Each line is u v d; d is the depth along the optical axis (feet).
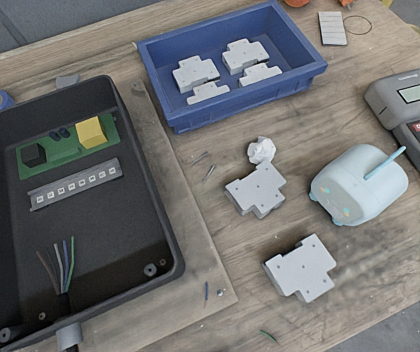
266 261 1.199
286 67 1.757
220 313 1.212
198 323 1.200
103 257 1.271
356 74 1.741
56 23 1.746
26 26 1.690
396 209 1.362
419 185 1.407
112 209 1.369
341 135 1.559
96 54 1.949
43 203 1.347
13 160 1.526
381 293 1.208
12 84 1.877
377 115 1.561
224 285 1.205
